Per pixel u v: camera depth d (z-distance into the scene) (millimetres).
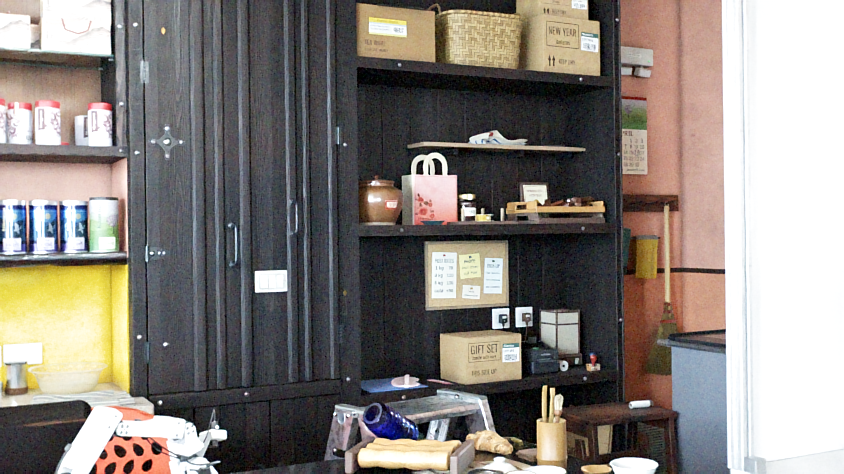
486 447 2270
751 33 1767
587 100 4071
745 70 1719
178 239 3072
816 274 1844
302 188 3269
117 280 3195
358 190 3372
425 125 3888
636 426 3793
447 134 3936
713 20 4358
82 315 3268
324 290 3308
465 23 3637
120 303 3150
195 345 3086
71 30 2978
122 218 3132
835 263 1869
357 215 3368
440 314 3921
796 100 1821
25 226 2973
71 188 3259
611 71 3926
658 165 4491
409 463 2060
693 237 4488
